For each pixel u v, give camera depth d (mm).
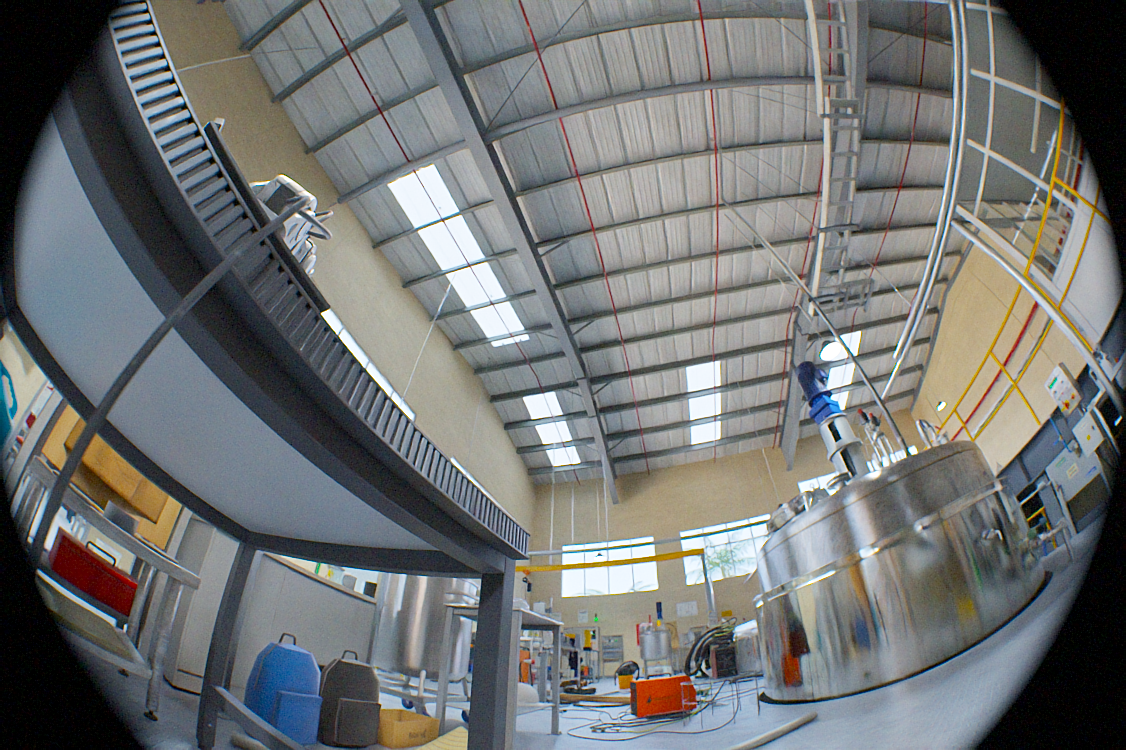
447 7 3335
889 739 406
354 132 4682
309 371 240
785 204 5968
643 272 7479
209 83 2537
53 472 255
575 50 4000
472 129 4334
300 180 4566
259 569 1070
